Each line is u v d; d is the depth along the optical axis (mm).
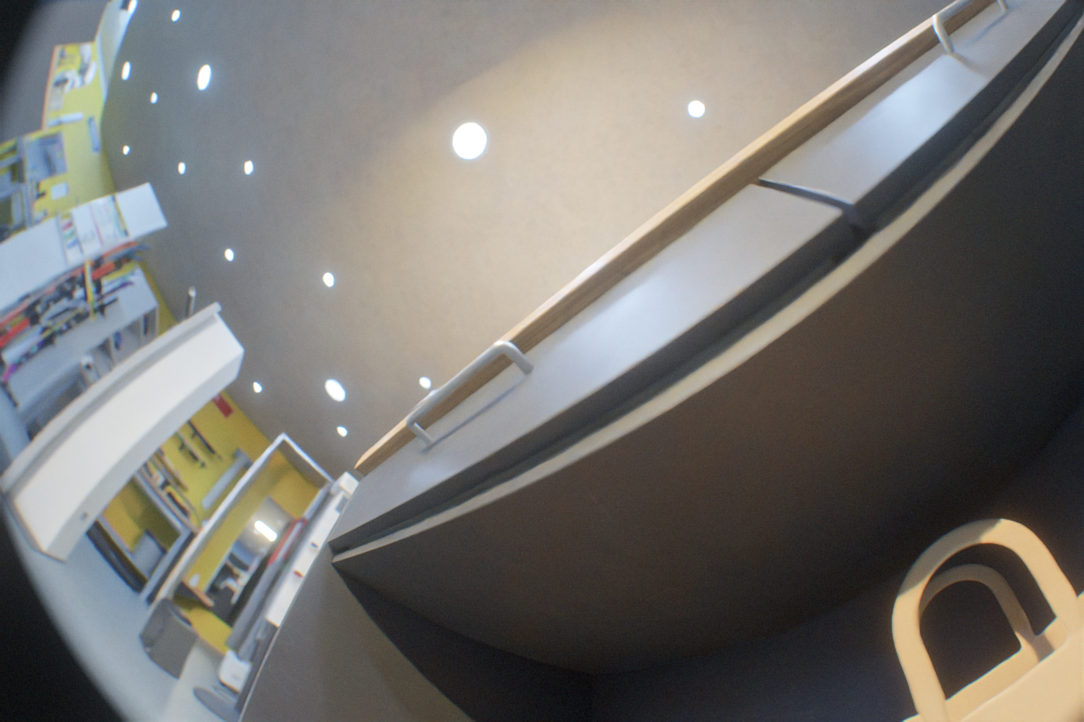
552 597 274
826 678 250
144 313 1487
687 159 1668
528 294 1948
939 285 148
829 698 219
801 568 260
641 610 286
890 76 239
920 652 87
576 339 282
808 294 163
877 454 196
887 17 1261
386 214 1777
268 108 1476
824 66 1435
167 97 1258
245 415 2545
